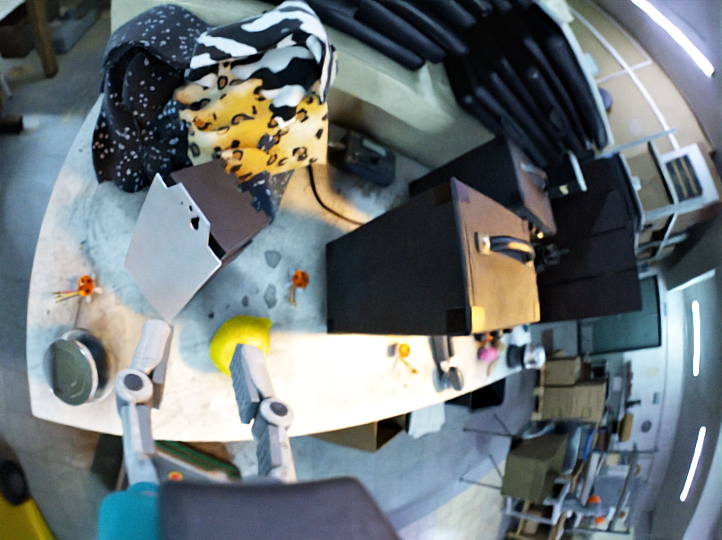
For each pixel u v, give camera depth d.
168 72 0.189
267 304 0.395
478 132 0.605
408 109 0.509
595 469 1.890
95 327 0.225
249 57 0.226
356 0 0.296
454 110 0.551
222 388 0.326
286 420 0.078
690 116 0.860
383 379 0.496
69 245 0.210
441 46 0.400
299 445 1.087
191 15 0.176
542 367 2.685
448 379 0.570
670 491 1.215
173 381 0.284
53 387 0.118
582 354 4.462
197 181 0.206
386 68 0.426
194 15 0.180
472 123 0.597
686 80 0.683
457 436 1.748
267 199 0.355
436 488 1.532
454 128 0.560
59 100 0.495
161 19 0.142
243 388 0.086
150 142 0.245
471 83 0.535
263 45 0.190
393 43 0.404
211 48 0.181
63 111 0.531
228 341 0.291
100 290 0.239
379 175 0.538
